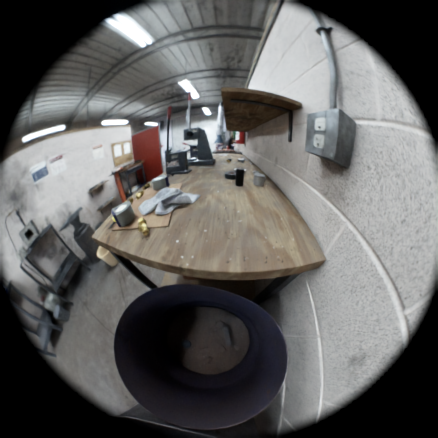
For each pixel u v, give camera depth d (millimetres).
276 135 421
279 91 234
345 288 84
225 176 528
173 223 267
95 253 815
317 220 223
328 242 172
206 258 192
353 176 92
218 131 2536
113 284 697
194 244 217
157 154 2239
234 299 273
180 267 175
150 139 1970
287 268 165
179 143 5754
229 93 192
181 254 196
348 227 114
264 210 312
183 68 907
